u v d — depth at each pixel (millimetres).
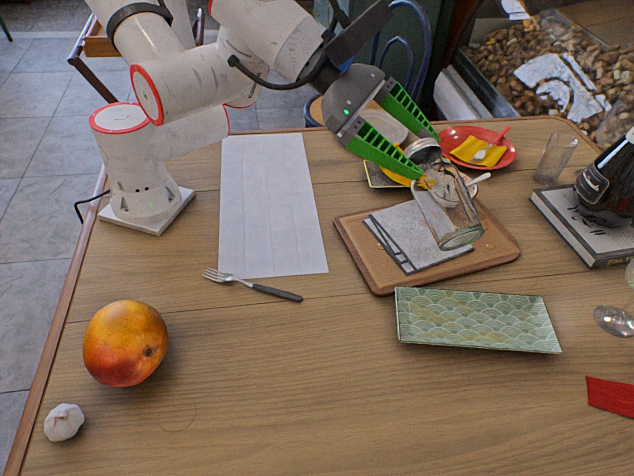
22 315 1723
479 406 728
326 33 540
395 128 1297
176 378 744
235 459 658
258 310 845
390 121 1317
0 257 1923
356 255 938
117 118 870
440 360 784
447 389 747
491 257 947
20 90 2924
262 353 781
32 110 2760
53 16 3813
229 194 1079
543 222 1048
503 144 1245
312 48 544
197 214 1026
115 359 658
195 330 809
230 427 690
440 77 2335
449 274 910
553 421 716
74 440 670
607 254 939
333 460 662
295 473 648
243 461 657
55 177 2314
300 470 651
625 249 952
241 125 2730
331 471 651
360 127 548
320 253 953
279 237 982
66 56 3297
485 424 708
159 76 565
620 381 769
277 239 978
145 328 686
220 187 1097
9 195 2204
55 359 765
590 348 813
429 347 802
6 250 1952
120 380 671
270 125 2742
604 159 948
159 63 574
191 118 925
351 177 1144
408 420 708
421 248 946
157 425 689
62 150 2481
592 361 794
